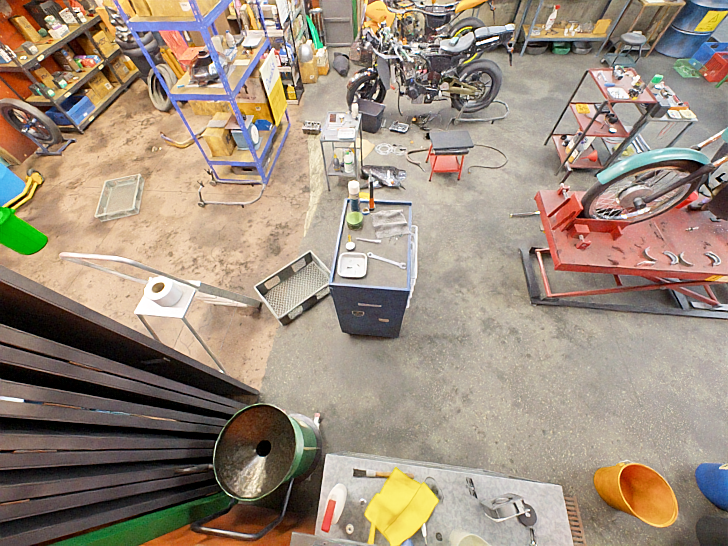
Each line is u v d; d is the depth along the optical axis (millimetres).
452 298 2476
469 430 1954
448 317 2387
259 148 3203
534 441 1904
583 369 2126
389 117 3950
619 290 2153
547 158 3363
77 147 3912
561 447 1880
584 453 1858
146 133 4014
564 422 1954
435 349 2253
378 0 3804
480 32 3095
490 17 4728
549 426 1945
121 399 1450
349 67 4763
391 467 1118
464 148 2931
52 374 783
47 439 769
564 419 1963
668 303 2364
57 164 3732
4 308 797
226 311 2509
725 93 3888
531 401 2030
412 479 1082
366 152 3566
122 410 991
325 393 2120
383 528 1021
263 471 1302
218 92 2511
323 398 2102
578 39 4417
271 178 3399
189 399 1343
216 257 2823
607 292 2195
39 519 822
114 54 4425
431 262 2679
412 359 2221
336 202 3143
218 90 2530
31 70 3710
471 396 2065
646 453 1843
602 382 2074
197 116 4185
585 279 2514
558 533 997
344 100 4232
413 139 3668
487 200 3057
